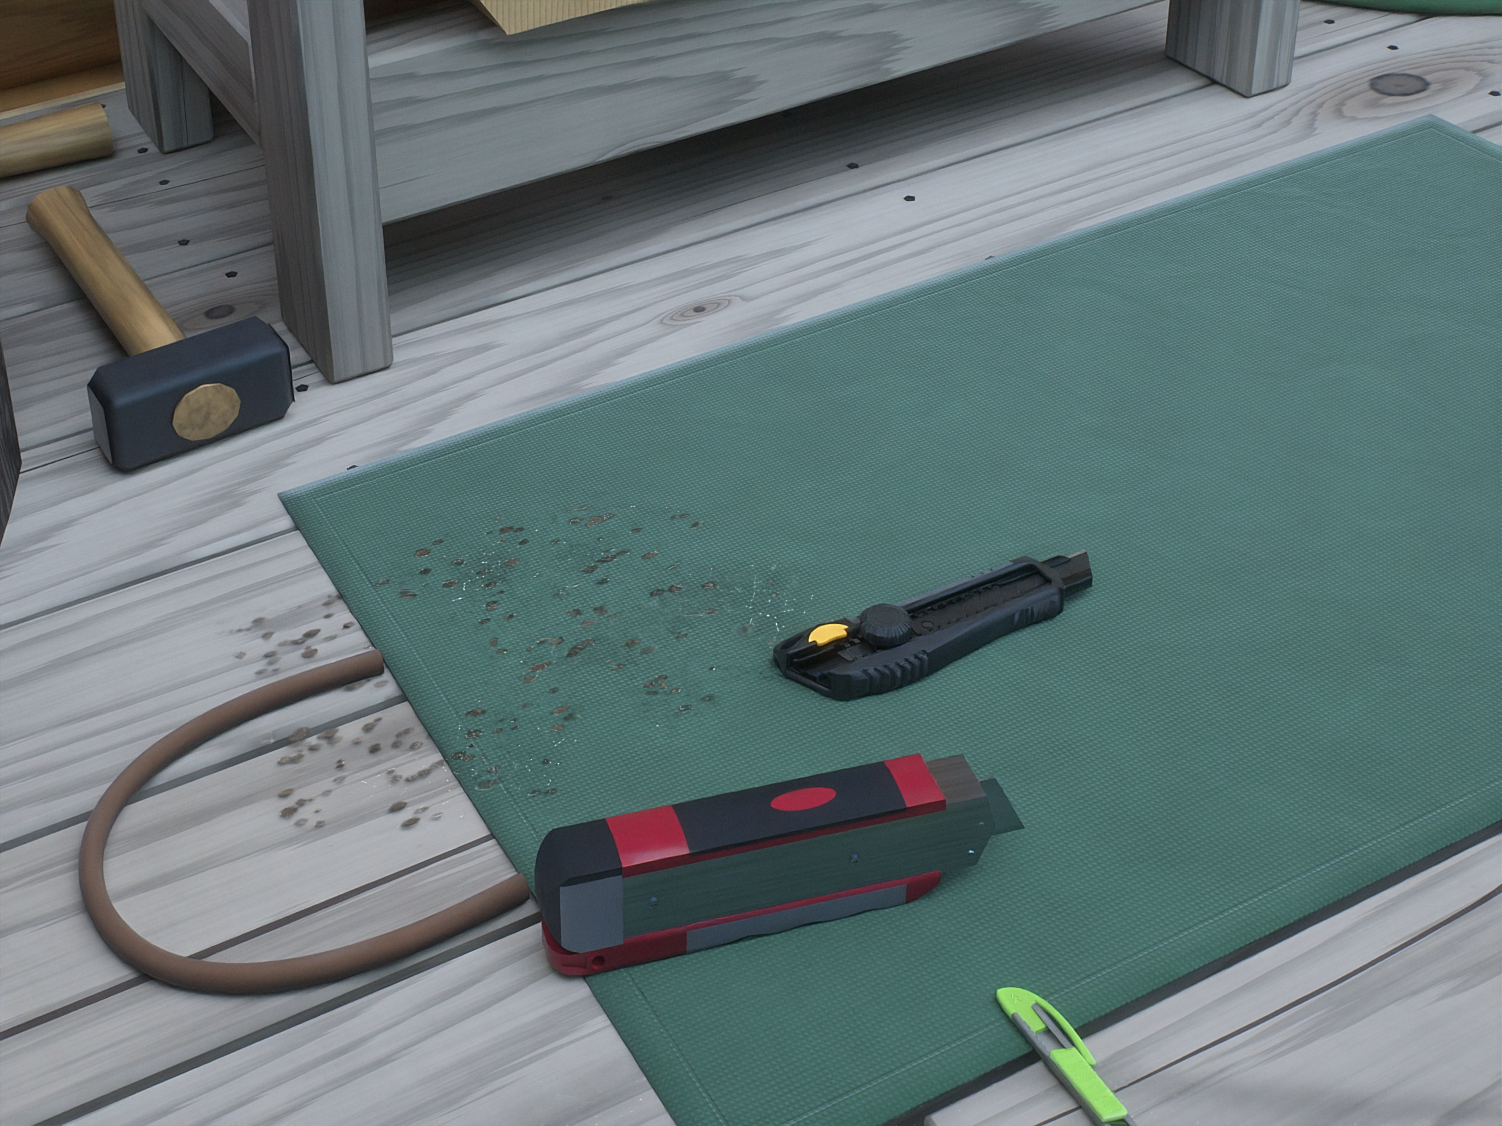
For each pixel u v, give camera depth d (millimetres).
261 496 1057
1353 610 917
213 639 961
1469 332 1101
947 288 1180
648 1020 753
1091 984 752
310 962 776
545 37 1149
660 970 772
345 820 854
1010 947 769
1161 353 1106
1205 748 851
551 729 889
